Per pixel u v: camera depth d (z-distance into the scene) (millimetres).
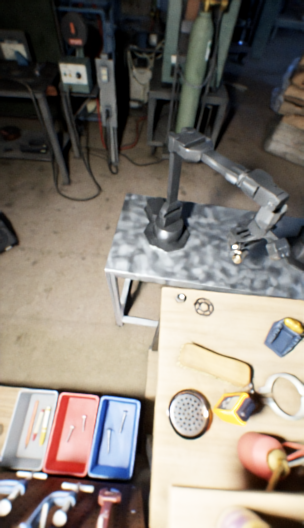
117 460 866
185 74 1806
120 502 555
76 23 1610
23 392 896
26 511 468
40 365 1441
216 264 945
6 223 2046
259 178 524
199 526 271
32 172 2441
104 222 2106
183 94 1918
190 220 1071
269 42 5724
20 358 1457
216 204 2310
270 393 598
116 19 4800
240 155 2809
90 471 772
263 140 3035
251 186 533
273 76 4378
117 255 945
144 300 1712
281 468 408
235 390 598
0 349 1479
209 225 1060
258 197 523
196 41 1601
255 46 4731
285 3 7683
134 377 1431
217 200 2343
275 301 742
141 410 1339
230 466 514
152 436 1046
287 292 891
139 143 2836
